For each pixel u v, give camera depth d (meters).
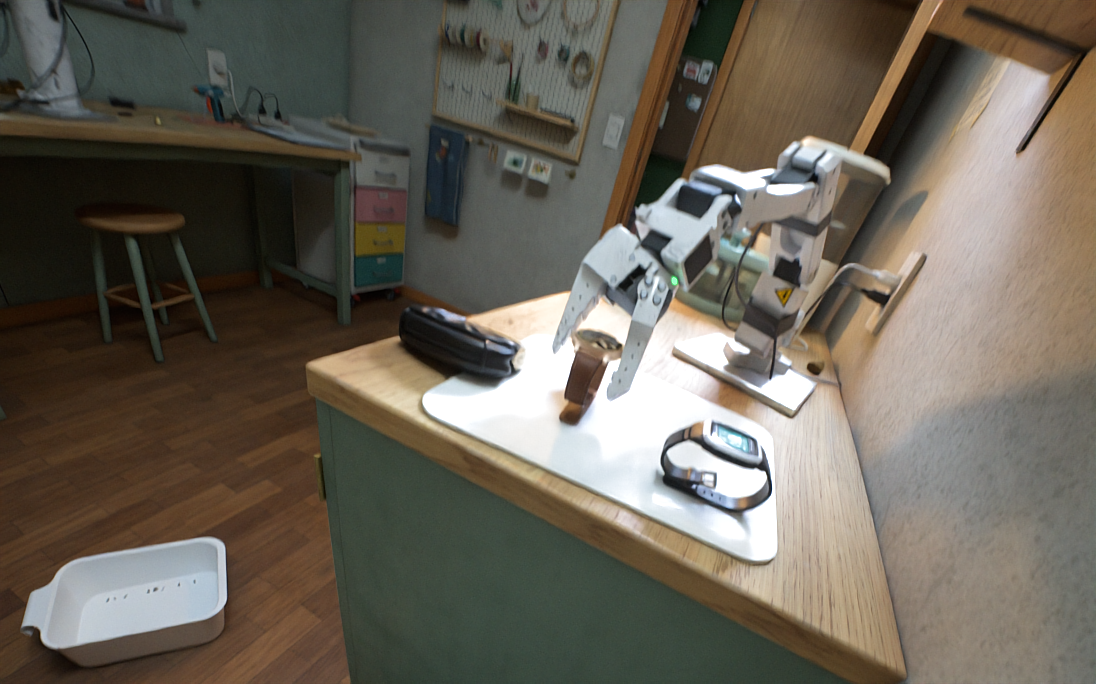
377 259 2.200
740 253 0.731
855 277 1.050
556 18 1.622
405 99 2.025
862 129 0.933
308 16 1.749
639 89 1.672
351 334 2.060
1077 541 0.177
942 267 0.496
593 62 1.636
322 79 1.956
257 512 1.147
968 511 0.260
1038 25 0.347
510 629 0.378
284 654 0.900
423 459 0.313
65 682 0.728
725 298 0.748
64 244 1.440
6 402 1.151
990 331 0.329
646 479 0.306
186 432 1.284
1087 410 0.202
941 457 0.319
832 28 1.987
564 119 1.728
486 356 0.325
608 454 0.317
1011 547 0.214
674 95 2.379
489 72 1.815
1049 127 0.367
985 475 0.260
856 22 1.939
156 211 1.375
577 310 0.320
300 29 1.753
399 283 2.441
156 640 0.790
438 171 2.069
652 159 2.612
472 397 0.323
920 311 0.504
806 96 2.176
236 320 1.867
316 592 1.028
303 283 2.304
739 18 2.094
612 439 0.335
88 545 0.931
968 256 0.434
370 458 0.336
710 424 0.287
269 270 2.157
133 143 1.088
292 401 1.547
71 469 1.061
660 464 0.327
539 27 1.659
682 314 0.747
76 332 1.488
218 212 1.872
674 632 0.302
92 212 1.233
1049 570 0.185
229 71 1.559
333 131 1.768
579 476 0.286
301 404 1.549
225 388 1.494
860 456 0.479
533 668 0.396
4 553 0.852
